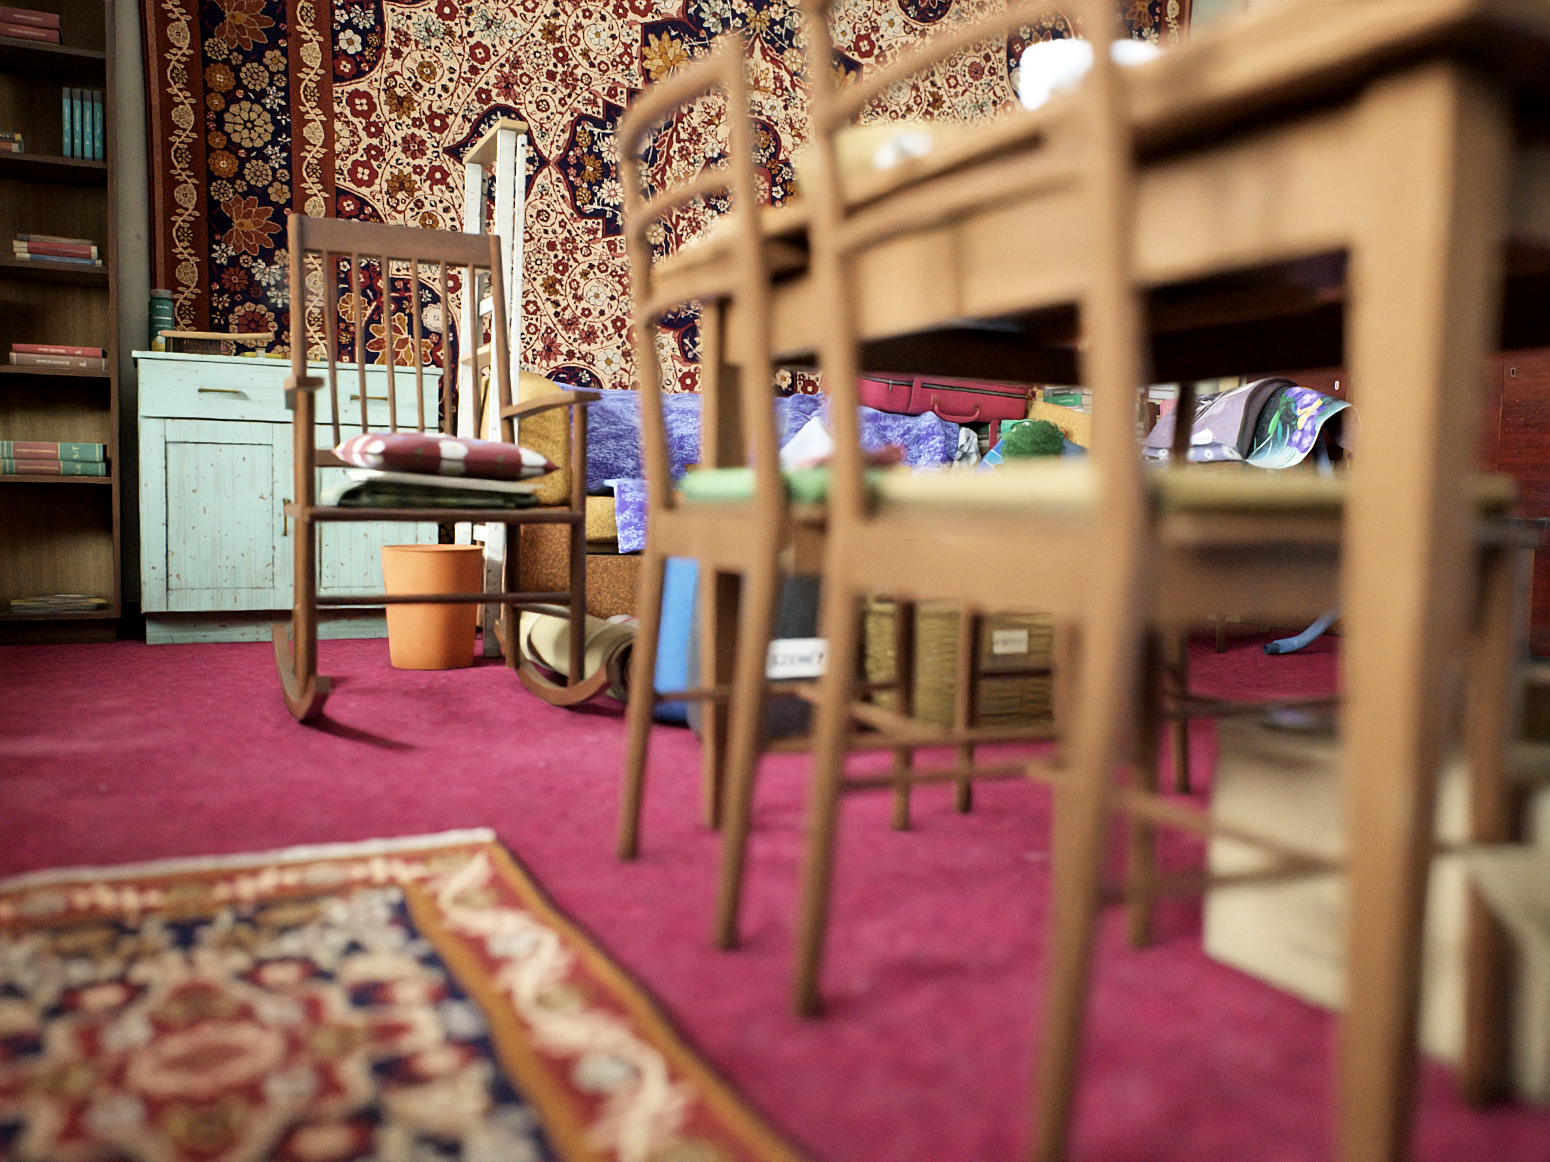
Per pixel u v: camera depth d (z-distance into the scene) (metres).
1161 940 1.341
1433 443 0.748
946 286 1.215
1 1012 1.080
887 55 4.819
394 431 2.839
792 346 1.509
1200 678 3.328
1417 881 0.776
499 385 2.960
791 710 2.265
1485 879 0.909
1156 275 0.961
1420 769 0.768
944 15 4.907
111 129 3.495
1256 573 0.849
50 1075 0.971
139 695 2.735
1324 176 0.821
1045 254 1.079
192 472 3.558
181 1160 0.857
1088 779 0.809
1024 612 0.892
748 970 1.233
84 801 1.828
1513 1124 0.956
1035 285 1.092
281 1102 0.940
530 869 1.545
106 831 1.675
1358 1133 0.799
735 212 1.233
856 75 4.777
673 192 1.326
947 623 2.368
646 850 1.637
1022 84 5.088
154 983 1.157
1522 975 0.998
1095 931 0.815
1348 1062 0.804
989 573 0.928
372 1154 0.866
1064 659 1.400
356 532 3.754
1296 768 1.199
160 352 3.504
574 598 2.572
